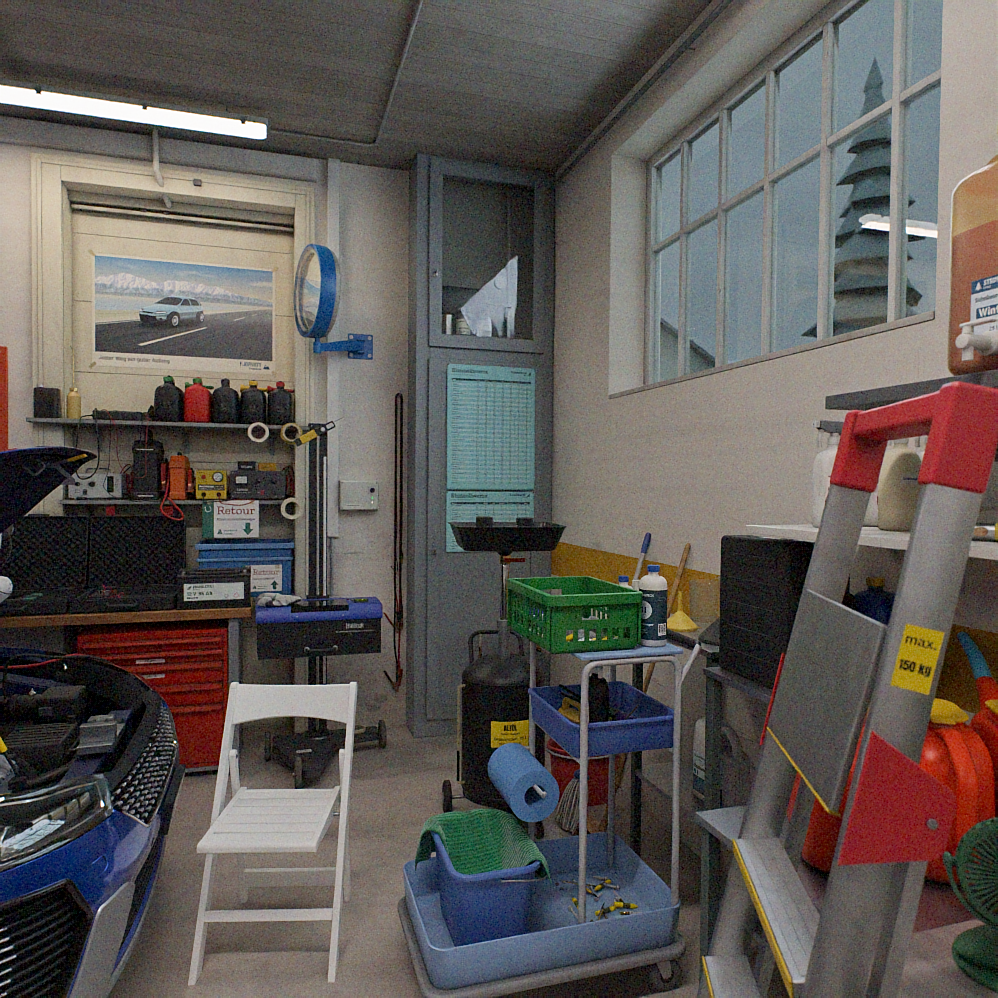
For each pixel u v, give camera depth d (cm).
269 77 345.9
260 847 213.0
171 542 405.8
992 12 176.0
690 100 321.4
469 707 311.7
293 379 449.1
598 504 388.9
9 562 380.2
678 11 295.1
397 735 436.1
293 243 446.9
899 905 88.6
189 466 428.7
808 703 109.7
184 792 353.6
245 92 359.4
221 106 373.1
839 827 135.1
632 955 210.6
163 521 405.3
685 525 306.8
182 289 429.0
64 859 164.6
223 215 427.7
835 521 123.8
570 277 425.9
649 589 217.3
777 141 288.4
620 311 378.6
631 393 353.2
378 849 300.3
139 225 421.5
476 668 314.6
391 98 359.9
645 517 339.8
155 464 402.8
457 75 342.8
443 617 432.8
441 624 432.6
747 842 127.6
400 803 343.6
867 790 88.1
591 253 397.8
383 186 444.4
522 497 444.4
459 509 432.9
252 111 377.8
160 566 402.4
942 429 88.5
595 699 216.0
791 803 151.5
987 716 150.8
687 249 348.8
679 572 301.1
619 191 376.6
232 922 249.7
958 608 184.5
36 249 388.2
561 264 439.2
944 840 87.2
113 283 418.2
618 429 366.5
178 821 323.4
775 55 282.6
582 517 409.0
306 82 349.9
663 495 324.1
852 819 88.4
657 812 328.9
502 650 319.9
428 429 427.0
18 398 390.2
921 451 184.5
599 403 387.9
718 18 284.4
